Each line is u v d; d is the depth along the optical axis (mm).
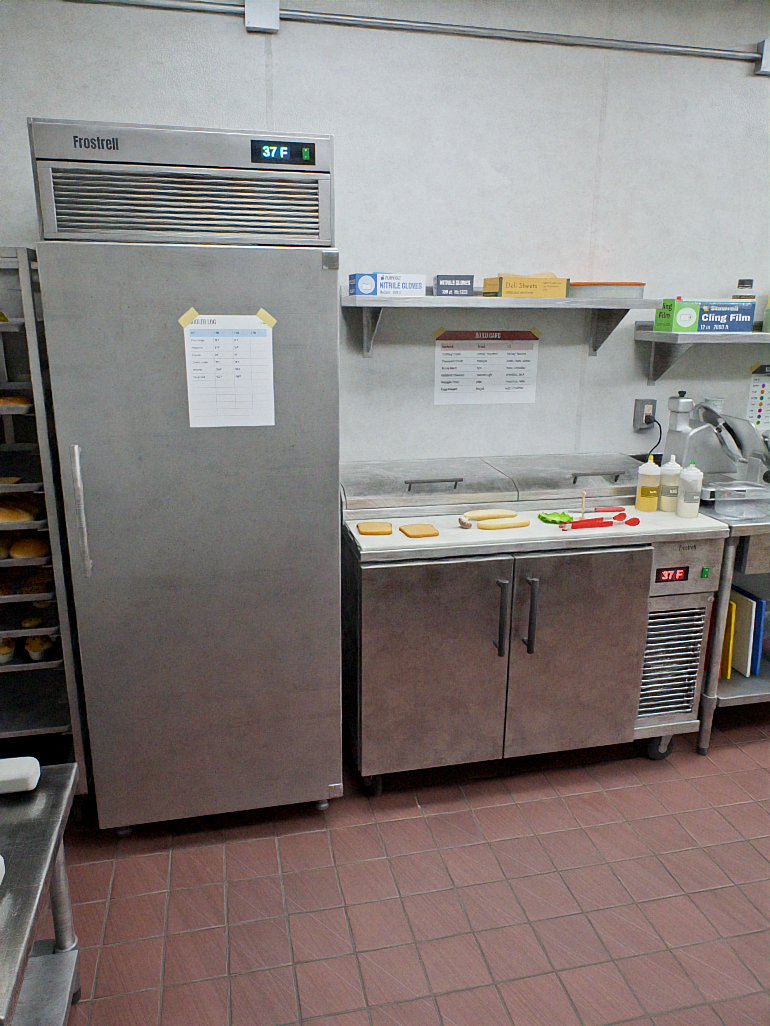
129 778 2144
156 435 1911
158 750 2141
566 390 3007
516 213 2778
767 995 1789
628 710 2505
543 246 2833
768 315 2860
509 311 2870
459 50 2588
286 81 2496
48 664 2157
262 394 1942
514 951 1906
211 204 1849
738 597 2810
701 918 2014
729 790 2553
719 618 2600
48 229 1784
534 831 2346
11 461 2410
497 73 2635
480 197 2734
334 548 2097
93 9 2327
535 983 1816
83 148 1757
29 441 2615
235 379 1917
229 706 2153
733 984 1817
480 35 2590
